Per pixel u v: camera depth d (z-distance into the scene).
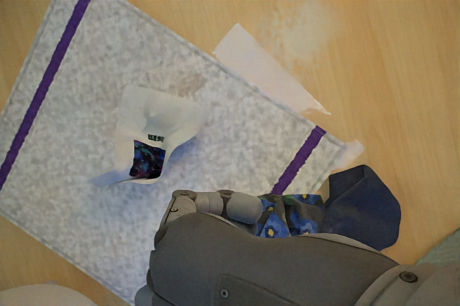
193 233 0.121
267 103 0.472
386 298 0.079
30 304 0.427
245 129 0.483
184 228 0.124
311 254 0.101
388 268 0.095
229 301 0.106
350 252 0.100
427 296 0.074
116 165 0.446
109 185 0.480
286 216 0.466
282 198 0.460
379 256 0.099
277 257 0.105
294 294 0.096
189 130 0.467
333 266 0.096
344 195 0.464
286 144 0.478
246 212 0.169
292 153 0.479
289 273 0.100
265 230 0.468
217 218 0.127
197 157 0.501
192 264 0.115
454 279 0.077
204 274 0.113
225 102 0.481
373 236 0.466
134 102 0.489
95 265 0.559
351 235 0.472
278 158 0.483
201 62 0.477
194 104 0.474
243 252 0.111
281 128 0.476
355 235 0.472
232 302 0.106
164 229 0.131
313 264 0.098
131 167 0.463
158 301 0.131
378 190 0.451
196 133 0.459
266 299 0.099
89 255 0.557
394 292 0.080
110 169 0.459
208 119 0.489
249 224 0.177
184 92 0.488
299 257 0.101
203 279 0.113
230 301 0.106
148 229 0.533
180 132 0.473
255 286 0.102
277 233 0.465
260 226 0.487
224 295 0.107
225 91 0.479
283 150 0.480
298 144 0.476
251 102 0.476
